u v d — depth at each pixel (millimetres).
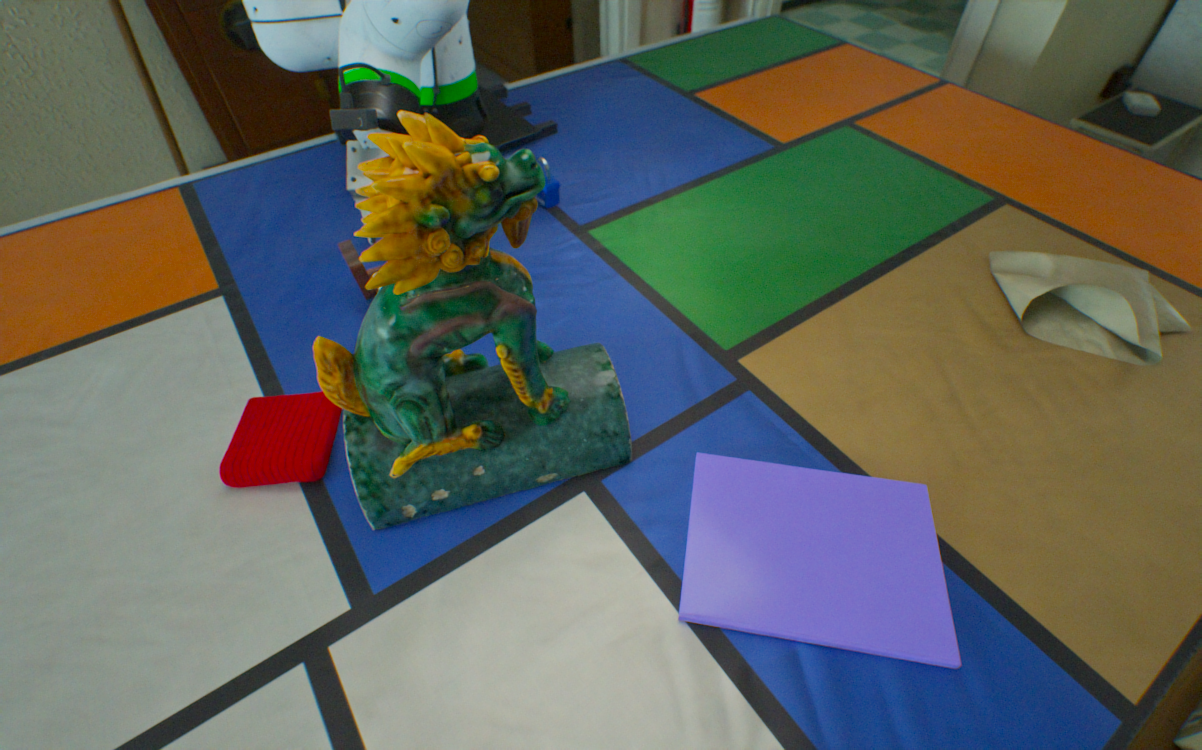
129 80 1485
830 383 702
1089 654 500
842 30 3611
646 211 940
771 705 476
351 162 777
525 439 575
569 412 584
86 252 877
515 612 526
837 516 576
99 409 680
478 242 439
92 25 1388
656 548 566
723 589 529
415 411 504
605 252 870
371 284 412
